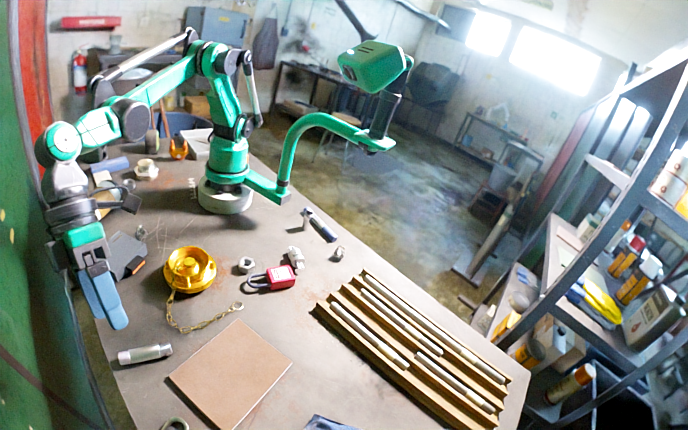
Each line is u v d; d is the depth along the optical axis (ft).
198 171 2.523
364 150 1.475
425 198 10.034
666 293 1.489
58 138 0.576
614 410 2.509
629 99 2.723
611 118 3.098
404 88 17.966
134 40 7.057
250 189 2.251
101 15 5.737
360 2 13.189
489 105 17.496
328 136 12.697
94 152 2.045
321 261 2.025
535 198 12.219
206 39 7.455
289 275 1.719
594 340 1.734
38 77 2.643
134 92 0.929
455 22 17.715
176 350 1.158
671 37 5.517
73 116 6.747
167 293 1.397
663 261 10.779
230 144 1.907
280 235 2.129
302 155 10.043
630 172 11.850
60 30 4.996
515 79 15.791
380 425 1.148
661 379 4.788
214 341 1.249
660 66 1.472
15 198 1.467
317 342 1.466
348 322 1.577
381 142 1.438
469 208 10.370
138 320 1.196
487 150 17.595
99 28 5.931
